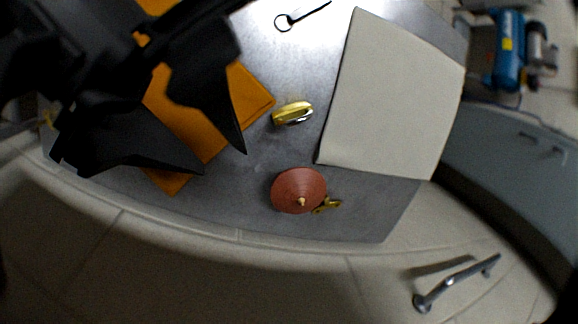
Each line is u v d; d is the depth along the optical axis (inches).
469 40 37.19
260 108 10.08
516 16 13.33
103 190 12.34
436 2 34.21
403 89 10.16
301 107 9.04
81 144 2.68
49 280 4.22
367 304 8.98
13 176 7.44
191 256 10.32
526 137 14.01
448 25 8.62
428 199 29.48
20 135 11.71
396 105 10.49
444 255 14.00
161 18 2.44
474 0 26.41
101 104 2.20
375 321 7.61
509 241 16.06
